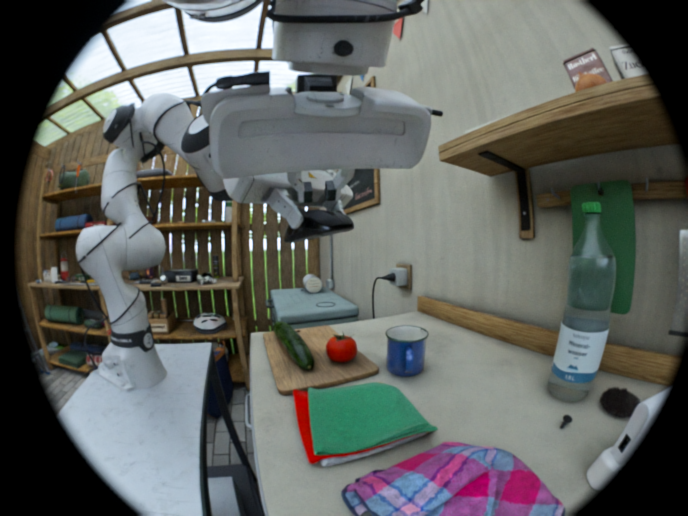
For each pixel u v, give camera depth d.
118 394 0.266
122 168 0.362
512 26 0.346
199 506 0.118
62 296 1.027
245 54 1.260
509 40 0.379
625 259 0.217
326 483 0.165
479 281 0.619
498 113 0.498
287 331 0.503
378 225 1.170
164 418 0.267
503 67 0.435
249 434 1.005
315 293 1.341
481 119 0.557
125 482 0.085
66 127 0.837
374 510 0.118
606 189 0.247
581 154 0.295
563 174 0.365
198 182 1.592
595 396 0.194
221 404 0.642
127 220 0.373
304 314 0.957
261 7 0.898
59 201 0.962
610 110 0.139
